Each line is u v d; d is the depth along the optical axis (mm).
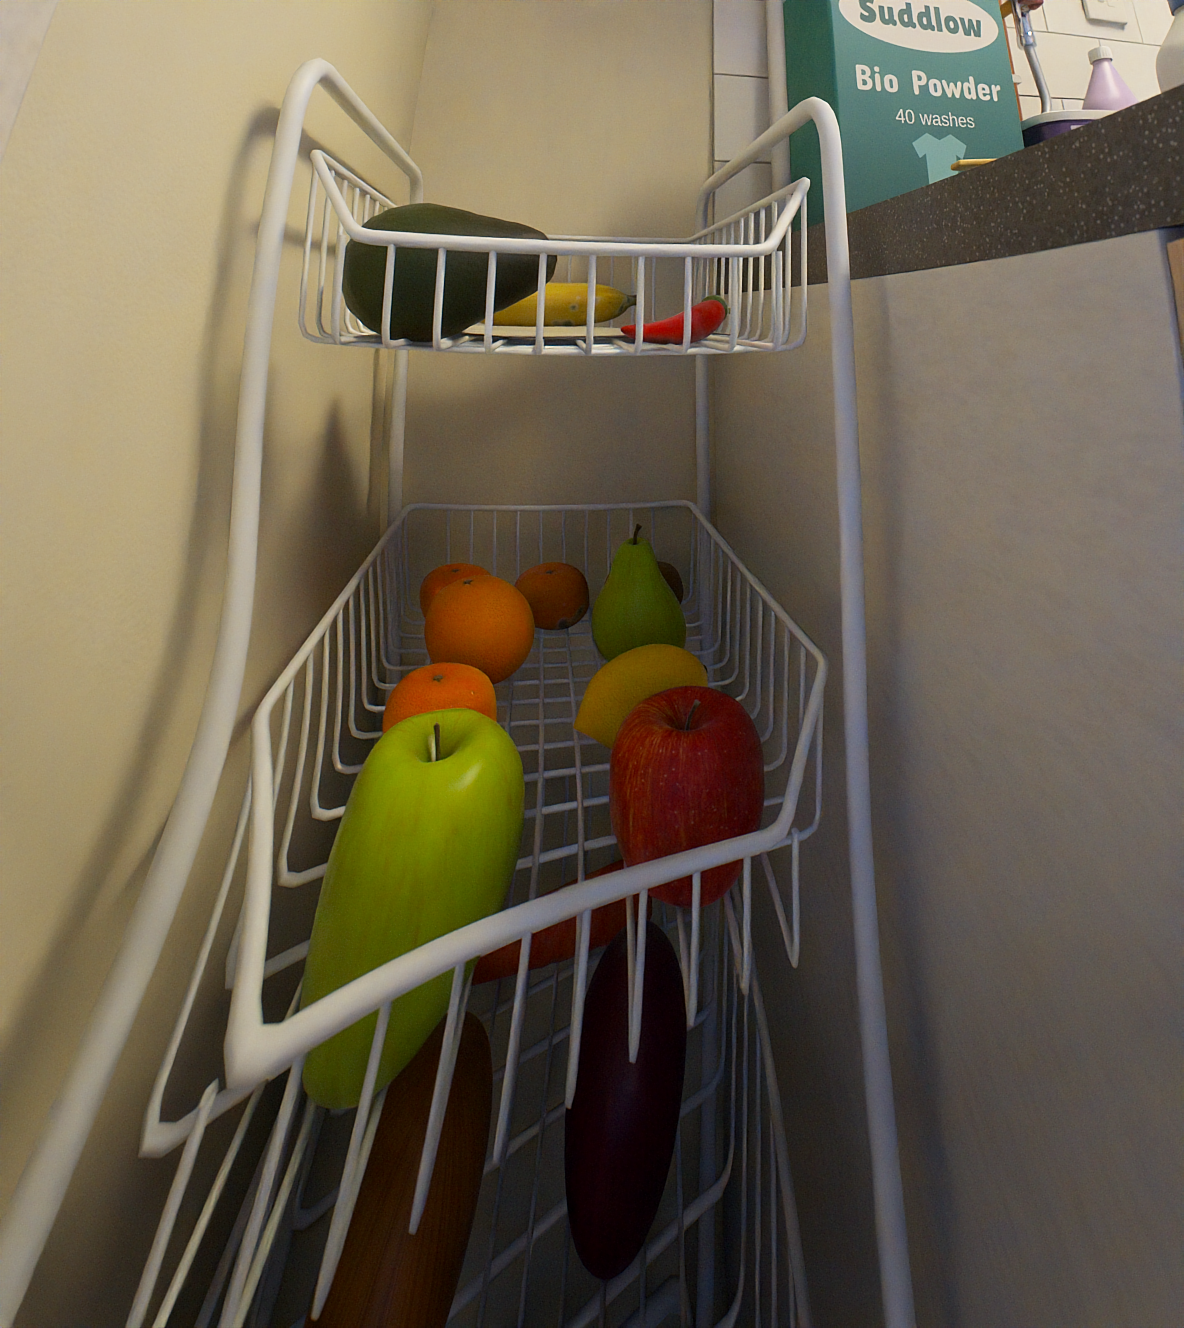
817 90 556
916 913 211
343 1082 161
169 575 189
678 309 655
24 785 143
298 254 348
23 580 134
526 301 517
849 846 215
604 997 304
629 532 533
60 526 144
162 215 205
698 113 744
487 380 578
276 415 303
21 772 142
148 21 193
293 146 272
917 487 273
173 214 213
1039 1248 160
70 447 148
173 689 190
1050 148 225
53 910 159
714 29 783
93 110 164
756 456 490
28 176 136
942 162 533
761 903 361
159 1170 235
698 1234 350
